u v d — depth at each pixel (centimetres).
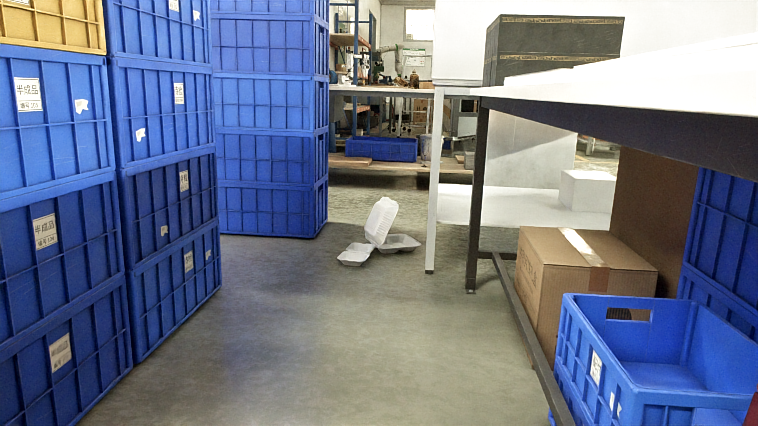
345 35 570.9
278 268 225.0
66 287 112.5
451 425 122.8
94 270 122.8
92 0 116.6
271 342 159.7
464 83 202.9
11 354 97.2
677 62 42.5
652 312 117.1
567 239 165.9
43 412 107.8
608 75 59.4
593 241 164.9
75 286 116.1
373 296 197.9
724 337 104.7
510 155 326.3
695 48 39.5
